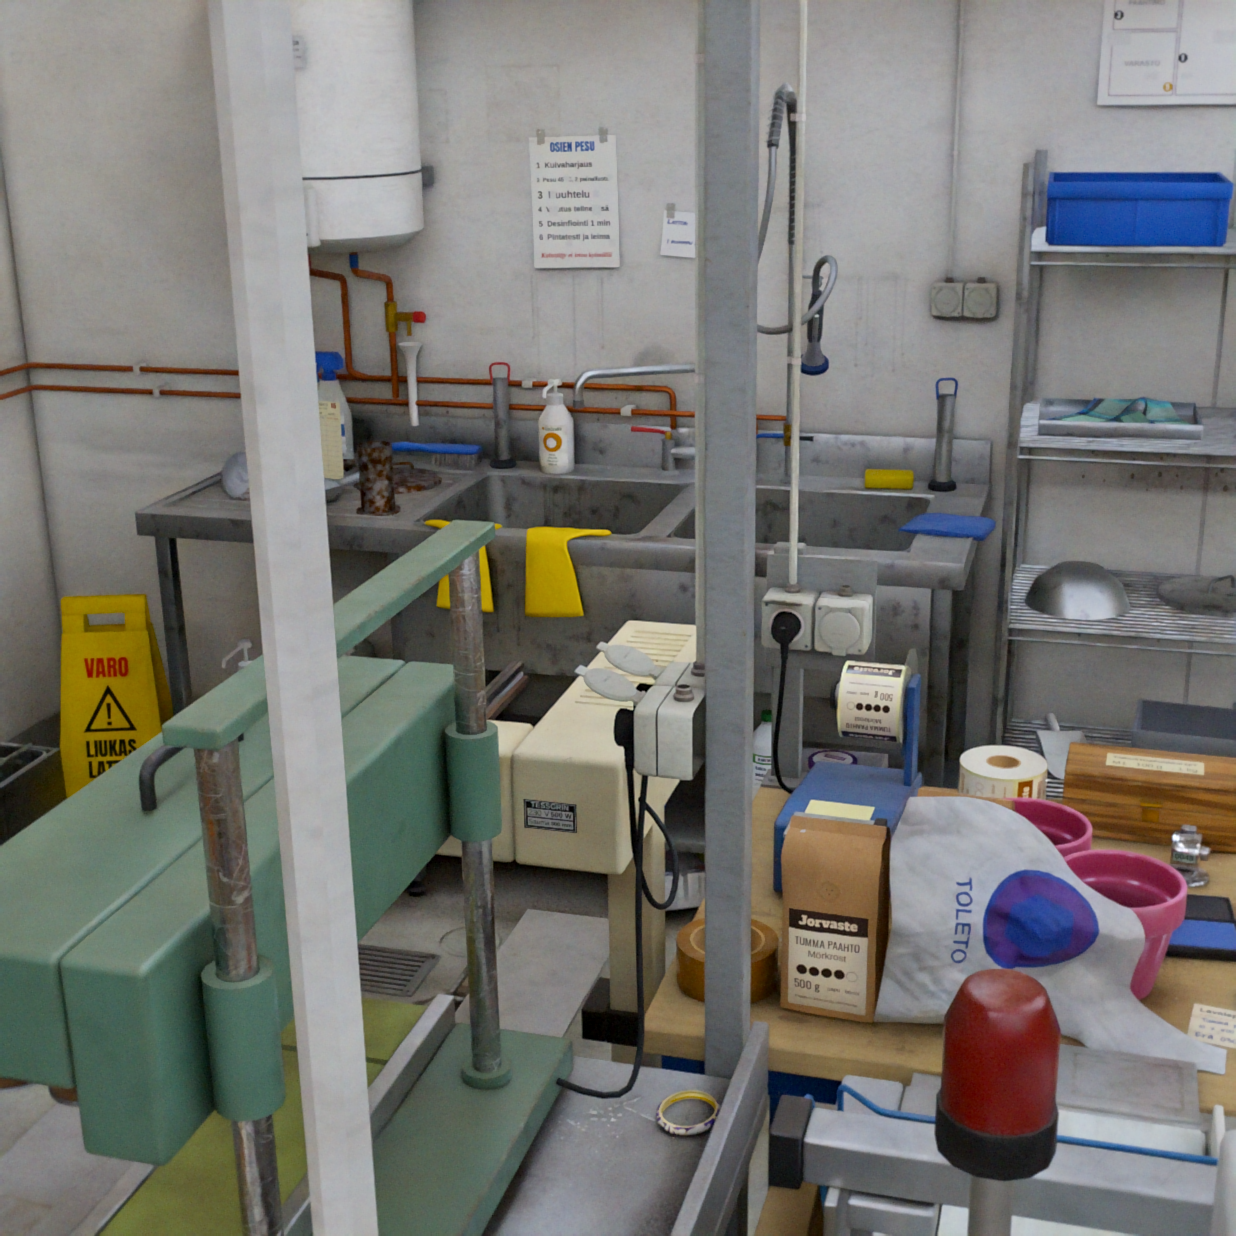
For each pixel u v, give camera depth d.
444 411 4.251
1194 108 3.576
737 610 1.589
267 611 0.305
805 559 2.292
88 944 1.104
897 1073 1.734
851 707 2.137
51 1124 1.672
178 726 1.055
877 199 3.808
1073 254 3.731
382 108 3.703
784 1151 1.271
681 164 3.903
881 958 1.790
